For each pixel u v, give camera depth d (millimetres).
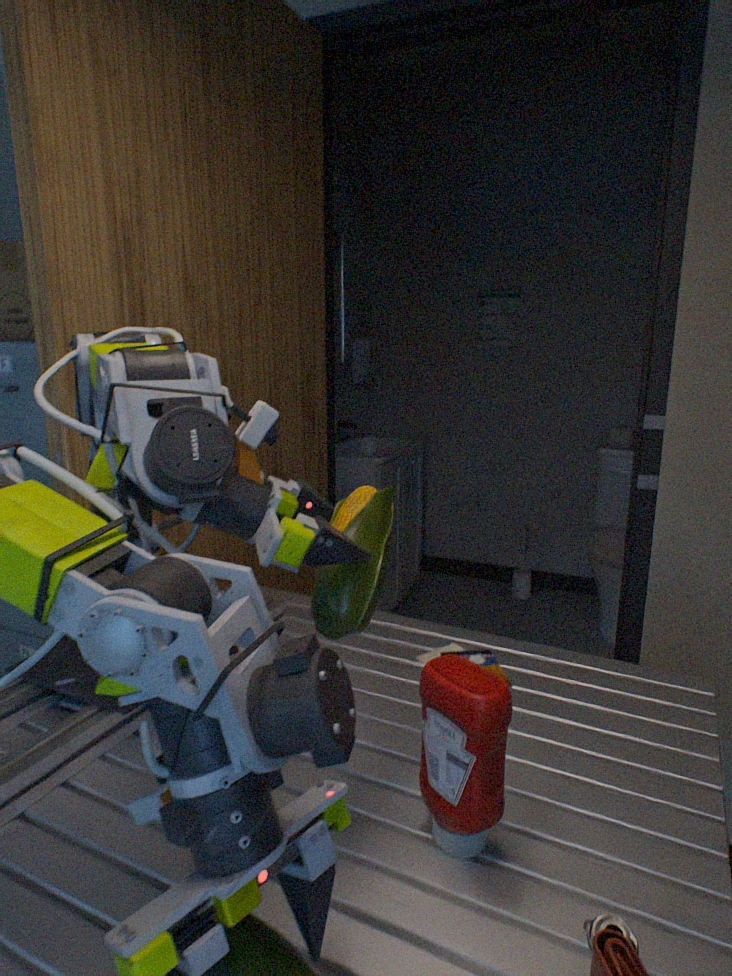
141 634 338
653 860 550
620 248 2939
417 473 3117
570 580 3349
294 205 1504
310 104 1525
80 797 625
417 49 2847
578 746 704
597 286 3010
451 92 3087
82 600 354
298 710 348
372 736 721
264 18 1333
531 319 3158
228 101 1254
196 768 366
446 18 1470
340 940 477
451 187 3179
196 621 332
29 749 635
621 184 2884
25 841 570
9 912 500
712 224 1316
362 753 692
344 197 3052
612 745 706
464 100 3072
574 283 3047
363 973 452
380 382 3543
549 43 2788
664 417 1424
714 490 1418
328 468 1878
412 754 690
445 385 3400
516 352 3219
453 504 3522
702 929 486
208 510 489
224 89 1240
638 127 2813
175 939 353
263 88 1352
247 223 1347
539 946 473
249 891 360
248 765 357
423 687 551
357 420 3433
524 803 618
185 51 1136
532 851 560
